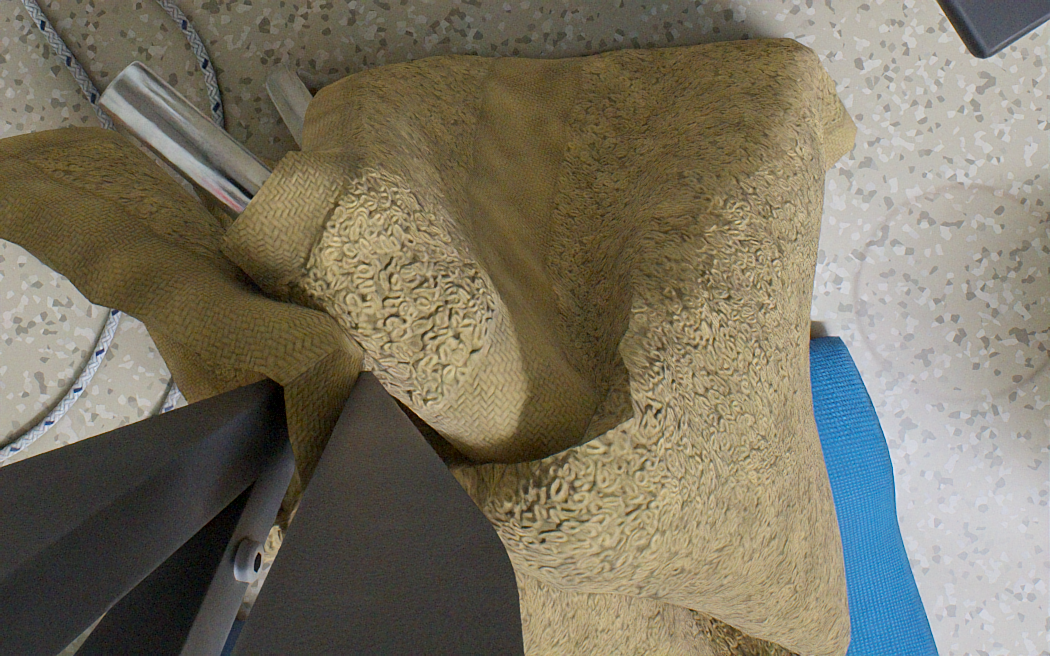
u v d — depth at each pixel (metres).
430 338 0.130
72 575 0.079
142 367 0.264
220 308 0.128
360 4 0.262
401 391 0.134
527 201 0.201
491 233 0.178
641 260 0.162
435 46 0.262
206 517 0.103
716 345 0.150
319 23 0.262
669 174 0.189
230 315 0.127
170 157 0.136
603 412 0.130
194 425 0.107
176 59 0.263
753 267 0.167
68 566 0.079
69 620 0.079
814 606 0.169
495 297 0.141
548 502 0.122
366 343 0.131
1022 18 0.219
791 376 0.162
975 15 0.219
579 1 0.261
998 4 0.219
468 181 0.188
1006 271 0.261
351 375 0.124
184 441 0.101
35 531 0.079
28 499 0.085
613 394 0.131
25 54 0.264
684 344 0.146
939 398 0.262
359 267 0.132
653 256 0.163
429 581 0.068
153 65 0.263
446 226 0.147
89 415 0.265
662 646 0.183
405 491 0.085
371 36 0.262
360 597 0.066
